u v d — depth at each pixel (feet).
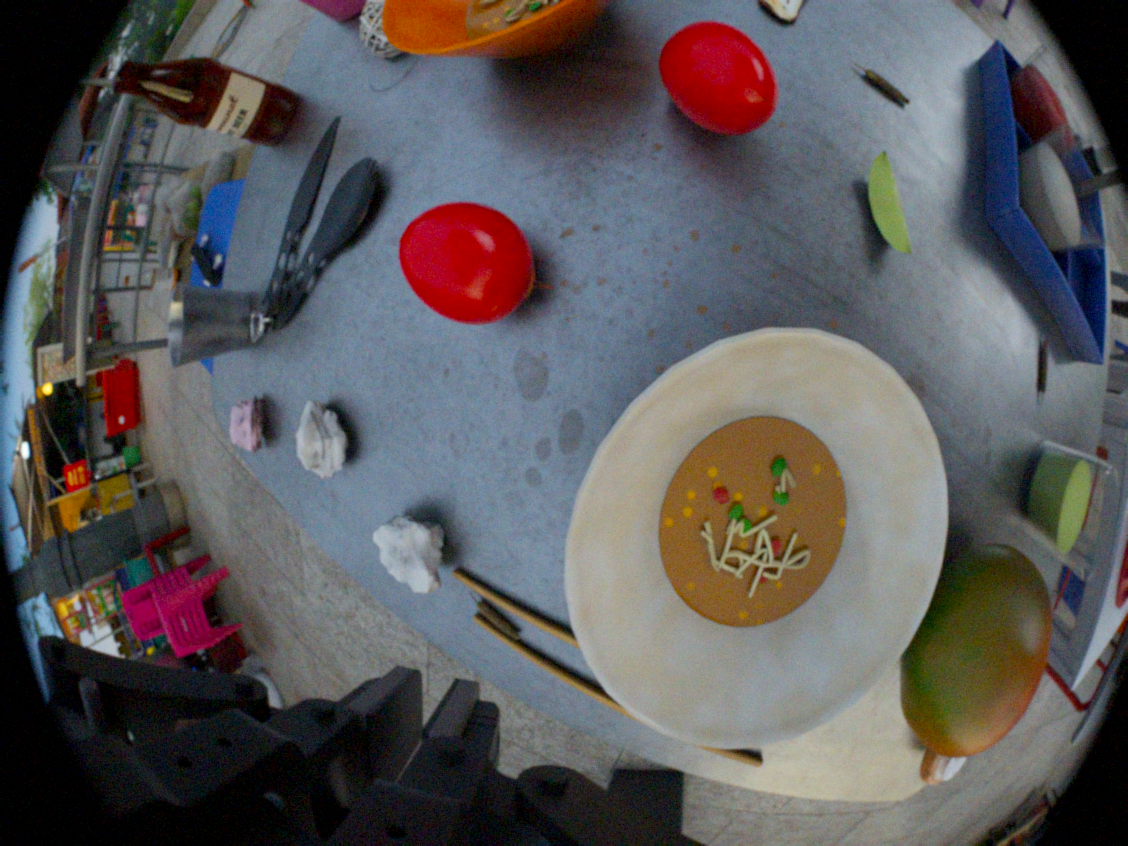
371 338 0.734
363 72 0.657
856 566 0.457
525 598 0.719
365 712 0.191
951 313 0.428
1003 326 0.382
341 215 0.713
